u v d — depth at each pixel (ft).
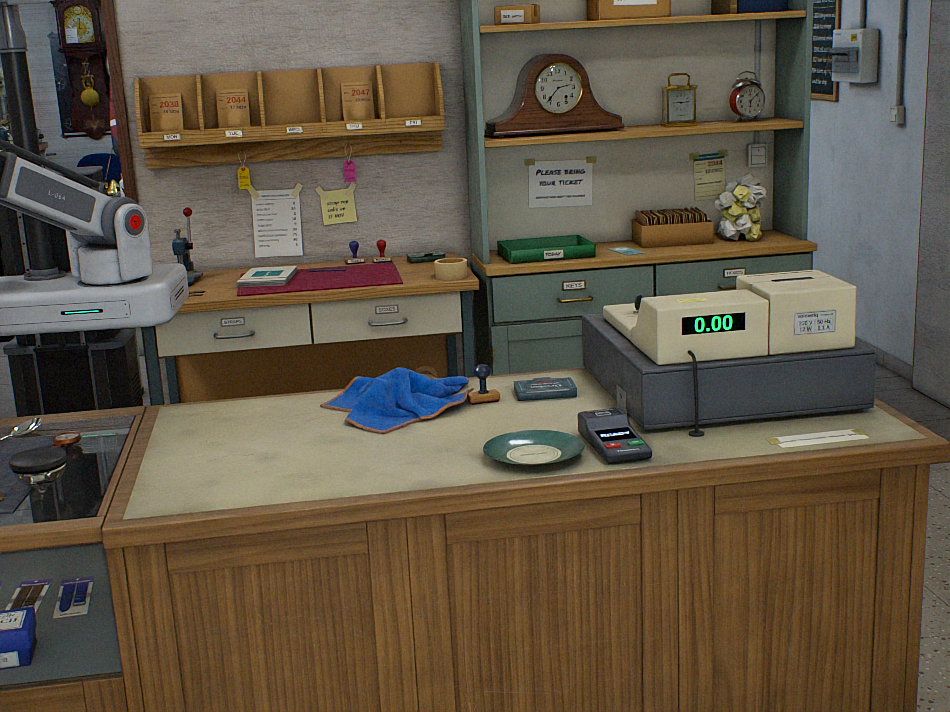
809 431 6.533
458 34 12.228
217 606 5.985
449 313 11.391
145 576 5.871
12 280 8.750
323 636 6.114
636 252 12.212
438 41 12.215
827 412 6.831
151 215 12.214
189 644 6.013
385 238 12.639
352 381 7.532
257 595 6.003
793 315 6.619
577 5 12.279
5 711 5.937
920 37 16.424
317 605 6.066
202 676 6.068
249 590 5.990
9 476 6.403
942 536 12.278
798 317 6.626
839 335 6.692
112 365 9.223
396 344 12.845
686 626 6.404
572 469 6.145
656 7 11.721
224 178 12.232
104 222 8.234
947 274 15.948
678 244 12.488
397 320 11.331
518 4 12.186
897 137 17.279
